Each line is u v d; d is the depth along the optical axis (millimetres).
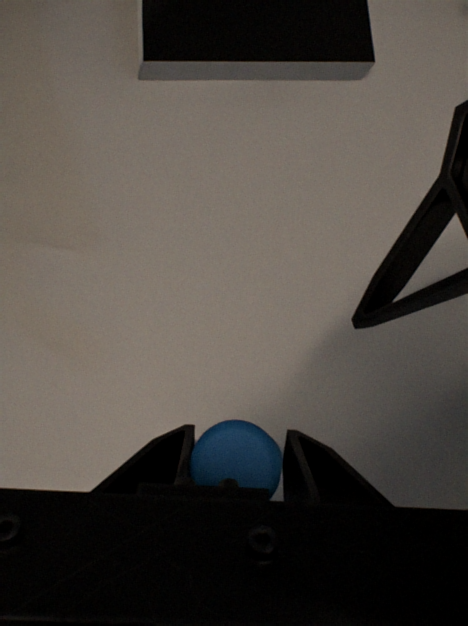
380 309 132
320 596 70
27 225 314
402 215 335
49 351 299
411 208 337
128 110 336
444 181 122
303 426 302
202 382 303
